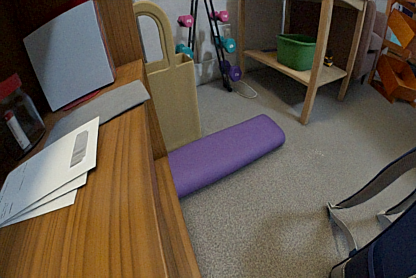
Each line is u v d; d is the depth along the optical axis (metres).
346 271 0.175
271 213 0.416
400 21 0.505
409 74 0.677
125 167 0.098
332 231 0.331
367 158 0.467
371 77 0.955
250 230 0.392
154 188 0.090
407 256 0.073
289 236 0.358
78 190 0.085
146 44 0.834
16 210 0.066
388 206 0.306
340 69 0.742
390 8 0.571
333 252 0.293
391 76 0.702
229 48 0.786
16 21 0.152
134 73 0.256
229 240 0.381
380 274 0.107
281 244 0.348
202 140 0.582
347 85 0.744
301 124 0.682
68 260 0.053
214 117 0.792
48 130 0.159
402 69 0.750
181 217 0.366
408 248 0.075
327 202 0.380
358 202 0.260
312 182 0.459
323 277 0.261
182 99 0.554
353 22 0.597
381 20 0.624
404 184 0.324
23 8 0.153
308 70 0.716
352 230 0.311
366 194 0.230
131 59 0.335
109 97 0.179
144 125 0.131
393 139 0.497
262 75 1.142
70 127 0.143
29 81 0.205
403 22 0.479
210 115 0.809
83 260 0.054
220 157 0.516
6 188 0.079
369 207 0.334
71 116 0.160
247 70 1.213
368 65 0.756
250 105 0.841
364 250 0.159
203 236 0.397
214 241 0.384
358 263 0.154
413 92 0.604
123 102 0.164
